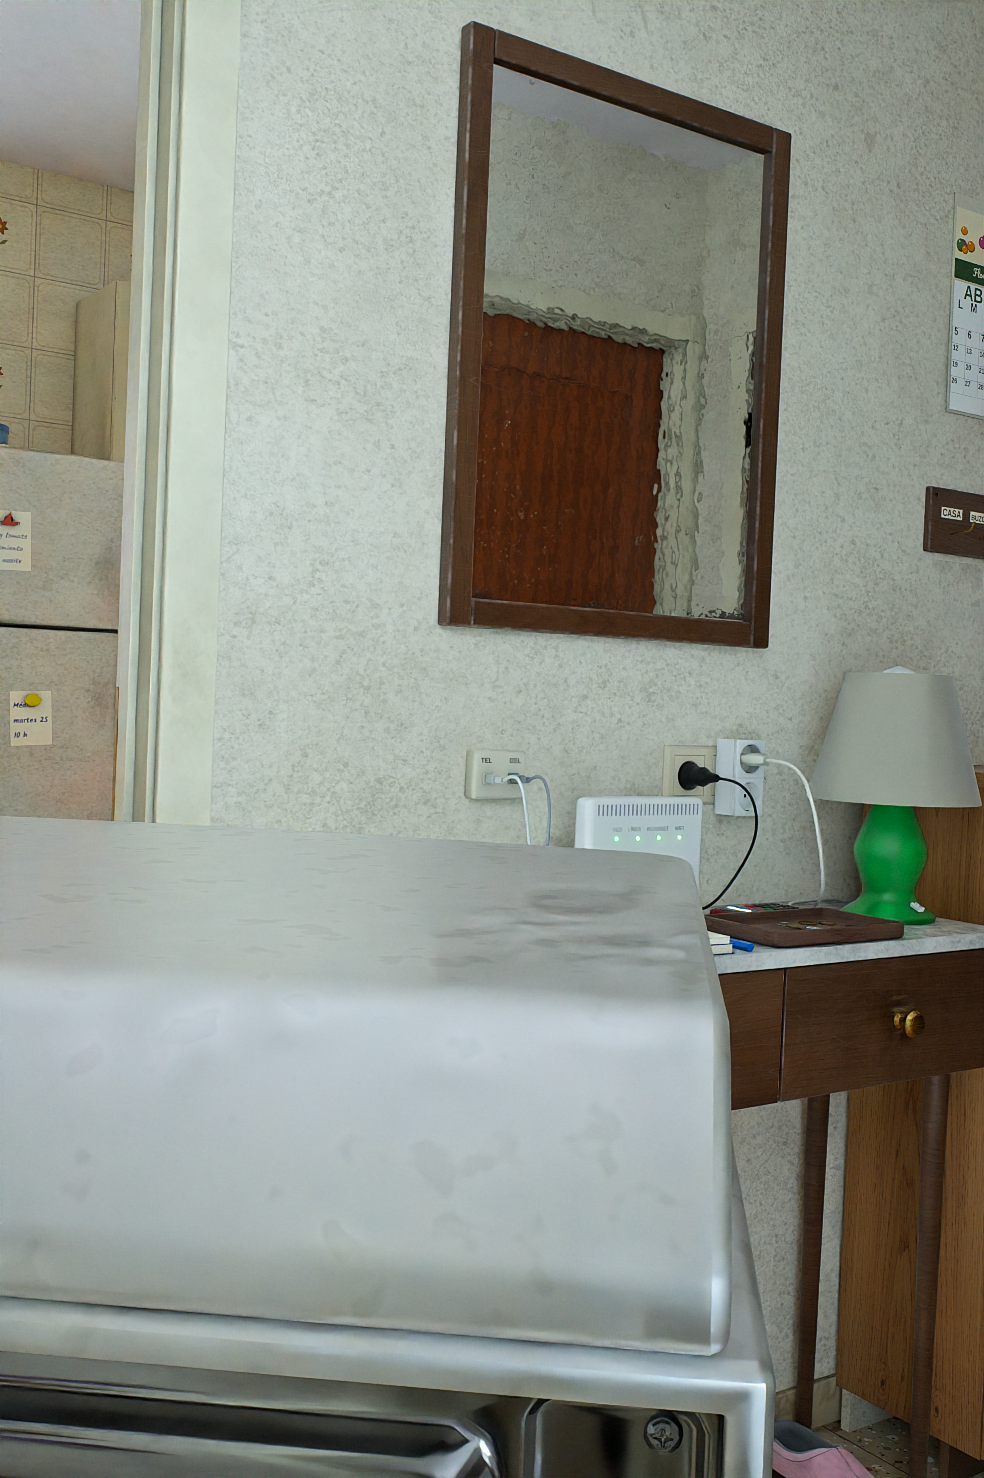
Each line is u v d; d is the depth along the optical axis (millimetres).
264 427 1675
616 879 878
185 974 541
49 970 542
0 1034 517
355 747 1758
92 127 3860
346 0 1712
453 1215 464
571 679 1938
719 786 2065
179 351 1601
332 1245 459
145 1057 508
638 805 1840
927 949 1859
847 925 1888
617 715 1984
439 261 1797
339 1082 498
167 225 1600
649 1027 510
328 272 1712
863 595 2249
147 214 1623
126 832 1035
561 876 882
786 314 2133
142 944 593
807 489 2172
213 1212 468
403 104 1760
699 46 2019
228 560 1656
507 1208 465
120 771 1645
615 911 743
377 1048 507
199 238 1609
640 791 2013
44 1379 490
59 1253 465
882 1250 2195
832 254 2182
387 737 1783
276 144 1669
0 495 3538
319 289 1707
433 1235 460
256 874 831
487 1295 452
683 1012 518
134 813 1638
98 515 3676
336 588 1735
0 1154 485
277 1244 460
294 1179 475
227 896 739
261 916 679
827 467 2194
